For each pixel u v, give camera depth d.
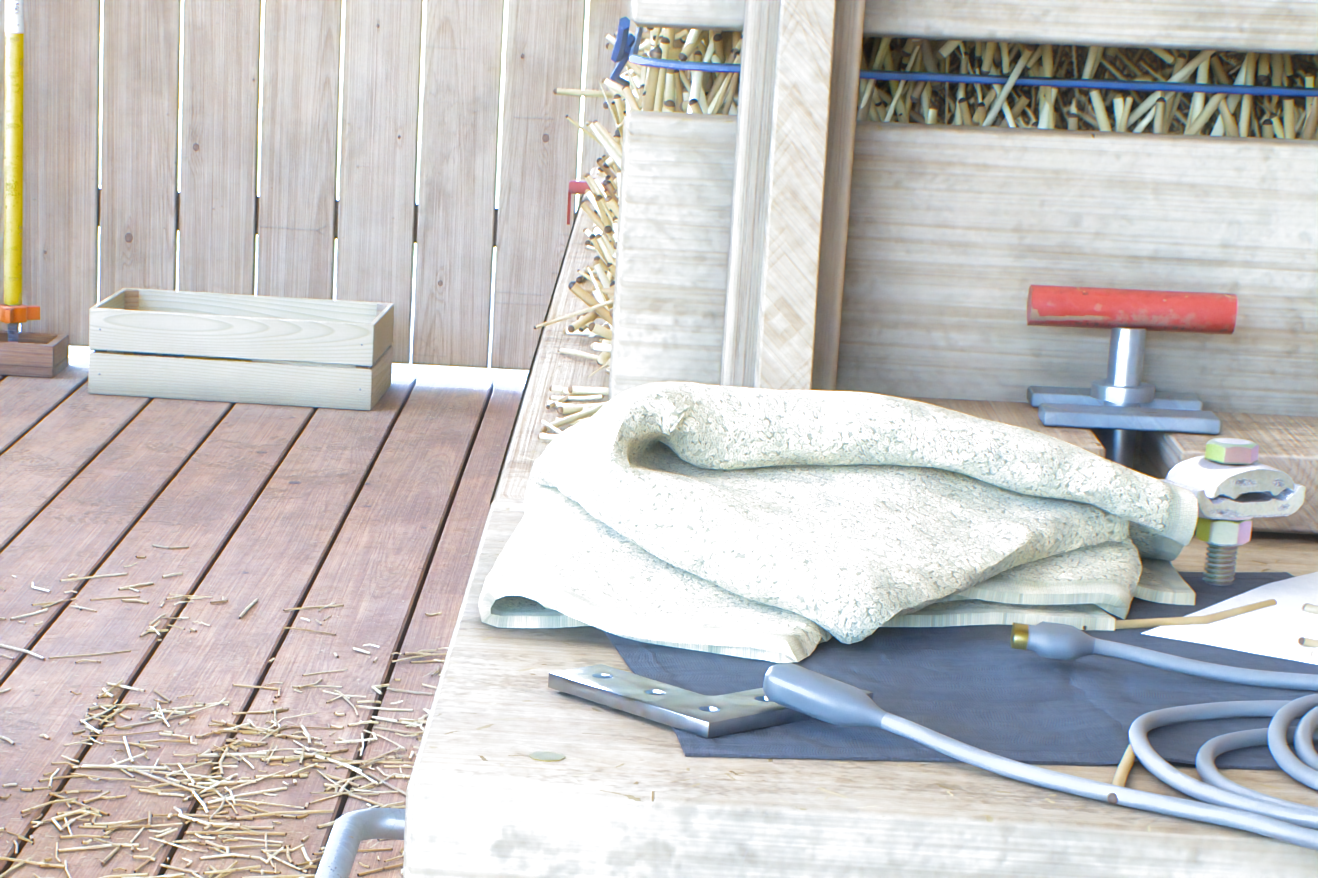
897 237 1.180
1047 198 1.173
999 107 1.211
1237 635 0.961
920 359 1.190
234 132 6.011
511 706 0.851
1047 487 0.979
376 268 6.056
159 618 4.129
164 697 3.734
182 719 3.656
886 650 0.926
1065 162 1.169
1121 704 0.873
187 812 3.308
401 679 3.876
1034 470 0.976
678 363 1.196
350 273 6.061
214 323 5.737
